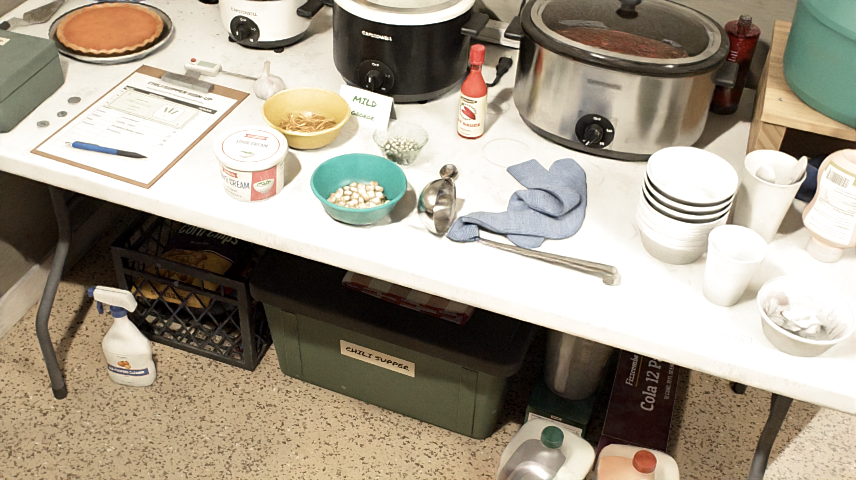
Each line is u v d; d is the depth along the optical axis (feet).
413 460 6.750
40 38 5.567
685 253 4.676
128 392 7.076
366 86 5.659
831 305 4.459
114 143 5.293
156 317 7.619
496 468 6.737
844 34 4.646
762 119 4.981
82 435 6.759
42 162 5.154
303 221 4.889
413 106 5.771
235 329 7.621
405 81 5.592
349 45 5.579
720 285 4.475
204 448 6.731
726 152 5.578
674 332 4.426
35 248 7.594
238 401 7.068
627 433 6.521
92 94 5.679
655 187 4.571
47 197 7.569
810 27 4.854
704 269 4.775
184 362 7.328
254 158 4.850
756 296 4.643
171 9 6.536
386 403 7.015
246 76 5.870
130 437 6.768
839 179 4.570
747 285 4.701
